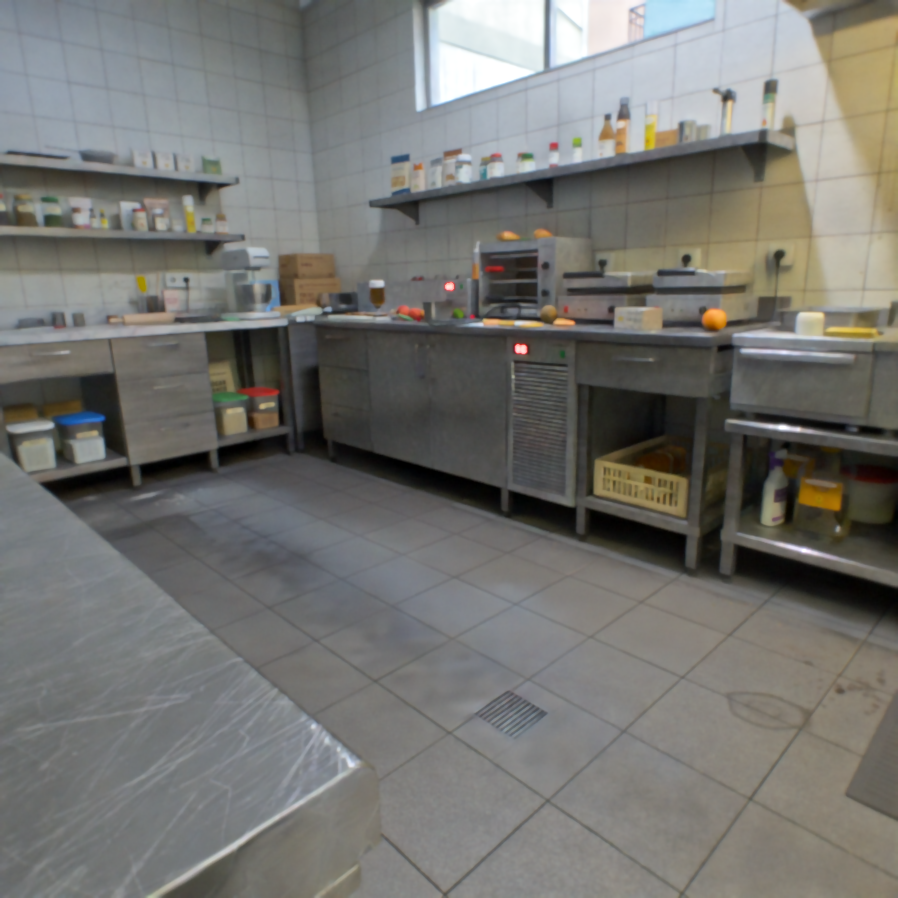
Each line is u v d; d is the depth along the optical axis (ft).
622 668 5.887
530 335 8.542
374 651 6.267
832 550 6.710
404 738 5.058
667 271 7.664
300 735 0.785
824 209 7.798
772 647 6.152
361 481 11.707
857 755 4.749
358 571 8.029
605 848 4.031
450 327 9.614
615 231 9.863
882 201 7.366
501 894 3.749
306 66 14.640
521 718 5.253
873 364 5.960
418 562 8.240
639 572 7.793
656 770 4.658
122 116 12.259
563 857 3.977
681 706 5.344
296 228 15.153
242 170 14.035
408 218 13.164
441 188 11.071
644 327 7.534
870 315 6.946
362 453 13.652
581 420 8.331
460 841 4.112
